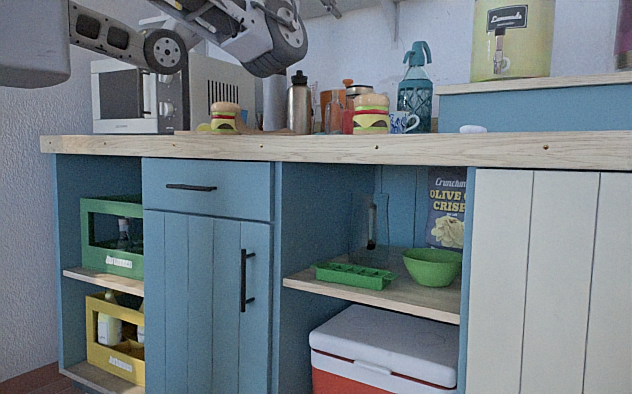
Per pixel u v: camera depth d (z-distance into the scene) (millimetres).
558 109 985
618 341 687
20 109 1491
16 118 1483
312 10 1501
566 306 720
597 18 1147
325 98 1317
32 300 1564
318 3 1432
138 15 1840
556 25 1195
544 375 745
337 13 953
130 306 1789
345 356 1066
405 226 1437
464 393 837
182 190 1170
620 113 927
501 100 1043
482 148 758
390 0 1367
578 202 700
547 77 974
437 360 977
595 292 698
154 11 1903
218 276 1125
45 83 668
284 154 976
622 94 923
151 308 1271
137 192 1777
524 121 1021
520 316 757
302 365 1163
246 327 1087
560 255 719
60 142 1427
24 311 1545
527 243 742
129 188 1746
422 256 1107
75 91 1641
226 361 1131
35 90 1526
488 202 769
